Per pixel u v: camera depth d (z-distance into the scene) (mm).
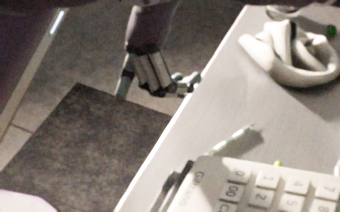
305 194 558
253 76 958
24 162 1949
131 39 681
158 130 2135
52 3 407
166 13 663
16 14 437
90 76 2328
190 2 2830
